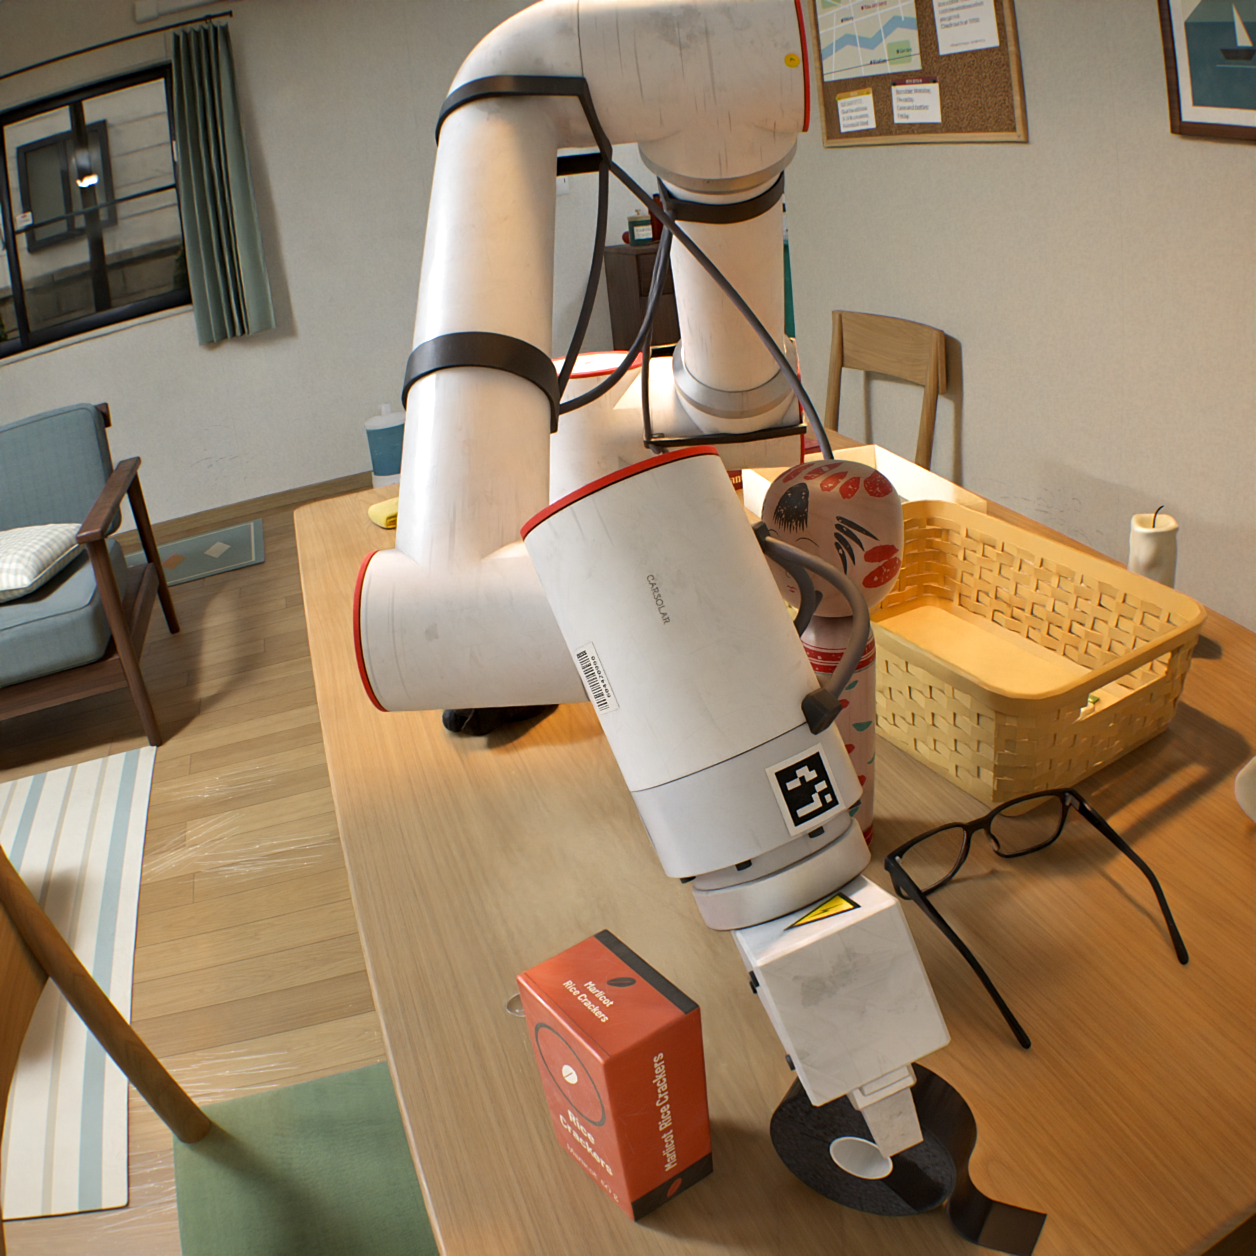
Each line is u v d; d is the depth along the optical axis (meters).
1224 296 1.268
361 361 3.981
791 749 0.343
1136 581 0.712
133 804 2.078
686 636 0.340
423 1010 0.534
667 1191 0.404
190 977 1.571
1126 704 0.634
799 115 0.583
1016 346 1.798
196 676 2.663
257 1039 1.438
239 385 3.840
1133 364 1.511
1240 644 0.800
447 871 0.648
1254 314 1.222
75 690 2.197
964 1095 0.441
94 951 1.626
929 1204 0.365
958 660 0.826
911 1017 0.307
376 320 3.934
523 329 0.511
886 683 0.694
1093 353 1.599
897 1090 0.323
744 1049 0.490
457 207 0.530
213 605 3.140
